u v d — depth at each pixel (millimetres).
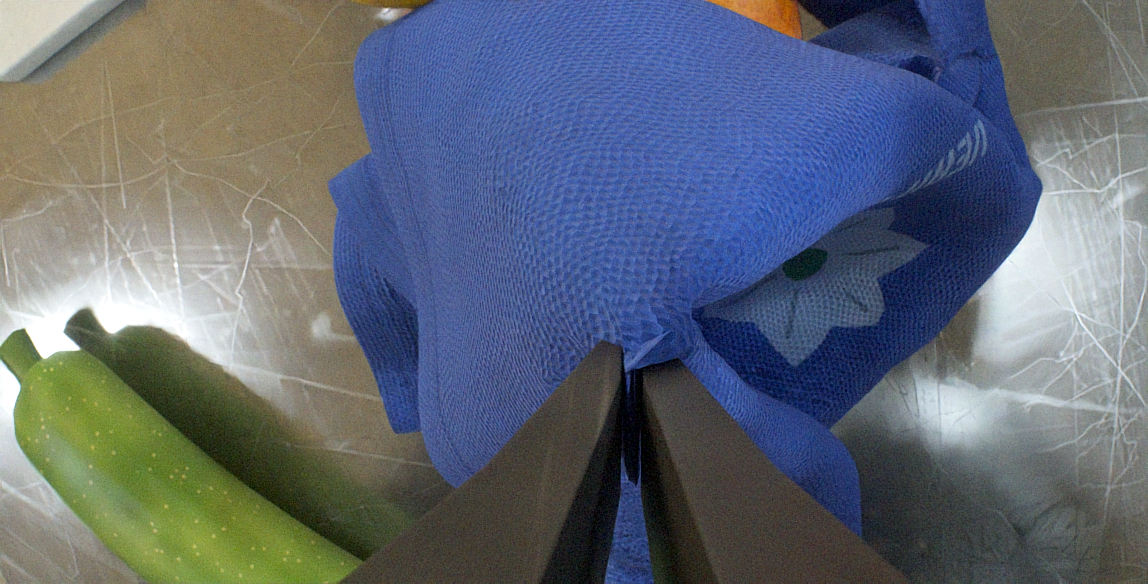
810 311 260
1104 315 270
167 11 284
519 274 140
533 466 91
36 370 269
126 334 301
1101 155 263
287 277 292
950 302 255
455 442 204
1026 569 284
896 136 168
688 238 125
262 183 289
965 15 228
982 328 274
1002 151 215
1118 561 280
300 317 294
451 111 184
